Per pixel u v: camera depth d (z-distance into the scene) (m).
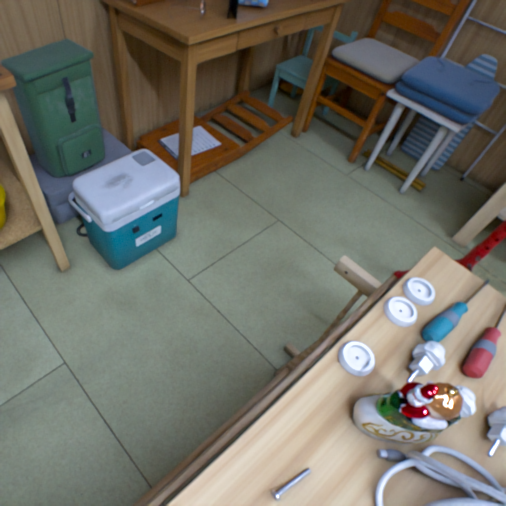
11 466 1.066
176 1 1.302
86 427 1.140
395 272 1.536
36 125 1.315
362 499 0.405
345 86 2.260
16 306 1.379
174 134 1.905
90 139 1.446
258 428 0.448
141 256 1.527
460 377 0.494
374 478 0.418
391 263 1.573
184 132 1.447
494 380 0.493
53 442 1.111
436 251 0.629
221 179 1.844
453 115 1.431
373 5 1.869
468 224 1.571
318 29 1.971
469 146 1.883
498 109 1.685
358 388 0.481
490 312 0.559
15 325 1.333
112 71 1.633
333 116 2.251
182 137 1.477
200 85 2.053
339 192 1.828
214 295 1.441
